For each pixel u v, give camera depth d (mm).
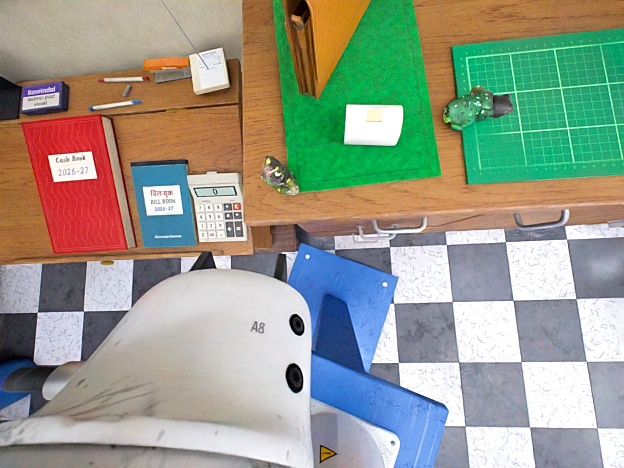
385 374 920
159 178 528
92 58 568
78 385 54
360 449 210
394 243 971
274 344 67
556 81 250
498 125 250
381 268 964
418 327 928
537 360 881
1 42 518
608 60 247
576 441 844
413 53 265
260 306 74
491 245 939
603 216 591
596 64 248
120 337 64
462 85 257
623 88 243
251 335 65
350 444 211
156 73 521
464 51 261
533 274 915
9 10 454
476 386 889
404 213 251
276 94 278
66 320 1052
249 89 281
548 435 853
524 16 263
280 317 75
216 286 76
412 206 251
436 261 949
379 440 243
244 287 78
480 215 482
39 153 519
